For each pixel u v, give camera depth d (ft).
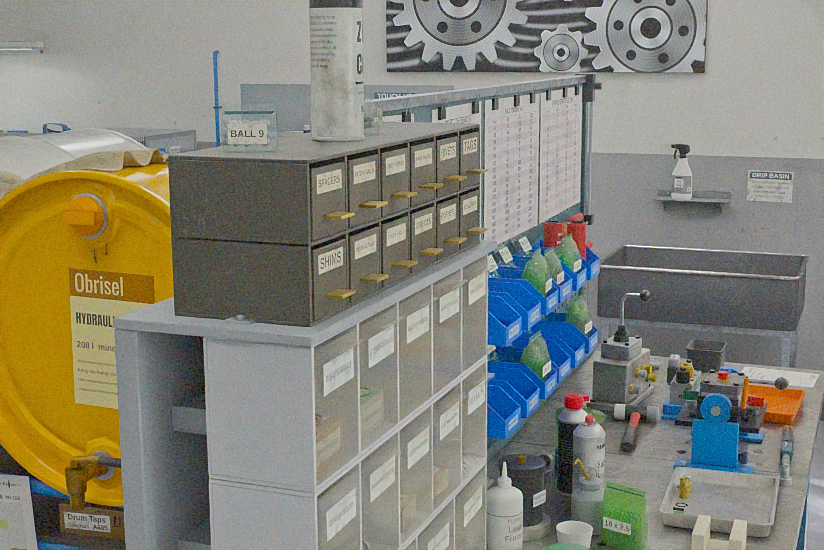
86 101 23.570
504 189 9.131
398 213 4.844
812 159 18.885
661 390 10.920
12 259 6.901
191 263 4.279
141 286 6.612
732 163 19.337
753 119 19.099
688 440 9.550
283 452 4.223
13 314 6.970
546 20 19.911
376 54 21.208
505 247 9.135
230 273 4.228
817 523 15.406
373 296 4.653
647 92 19.623
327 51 4.702
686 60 19.213
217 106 22.379
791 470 8.875
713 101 19.272
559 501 8.304
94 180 6.585
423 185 5.027
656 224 19.954
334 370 4.272
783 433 9.477
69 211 6.551
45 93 23.885
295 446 4.200
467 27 20.420
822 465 17.501
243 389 4.236
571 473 8.358
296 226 4.101
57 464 7.049
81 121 23.695
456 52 20.568
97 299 6.734
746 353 19.796
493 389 8.007
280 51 21.869
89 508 7.385
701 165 19.519
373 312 4.521
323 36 4.697
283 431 4.207
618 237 20.224
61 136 9.311
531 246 9.788
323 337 4.122
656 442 9.510
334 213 4.222
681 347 20.170
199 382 4.739
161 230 6.486
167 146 21.776
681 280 17.568
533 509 7.683
